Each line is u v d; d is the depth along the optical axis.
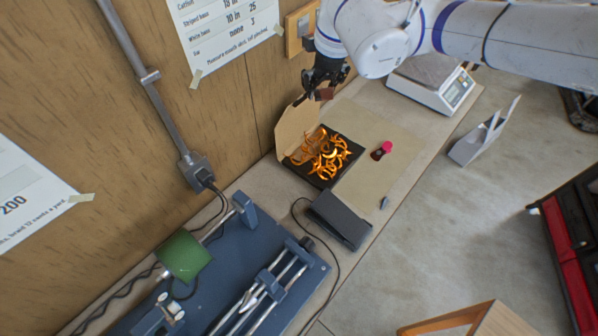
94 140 0.525
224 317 0.701
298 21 0.760
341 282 0.798
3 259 0.516
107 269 0.742
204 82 0.649
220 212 0.854
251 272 0.791
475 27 0.410
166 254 0.624
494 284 1.655
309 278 0.783
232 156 0.900
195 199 0.874
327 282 0.798
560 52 0.315
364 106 1.204
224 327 0.714
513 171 2.112
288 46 0.792
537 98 2.571
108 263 0.733
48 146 0.470
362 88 1.270
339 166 0.986
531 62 0.348
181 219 0.875
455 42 0.447
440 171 2.108
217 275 0.786
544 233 1.835
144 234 0.780
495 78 2.729
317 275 0.788
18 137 0.431
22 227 0.510
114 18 0.422
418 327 1.226
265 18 0.684
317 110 1.062
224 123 0.782
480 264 1.720
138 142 0.601
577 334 1.421
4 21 0.353
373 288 1.638
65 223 0.573
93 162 0.547
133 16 0.461
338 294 1.619
